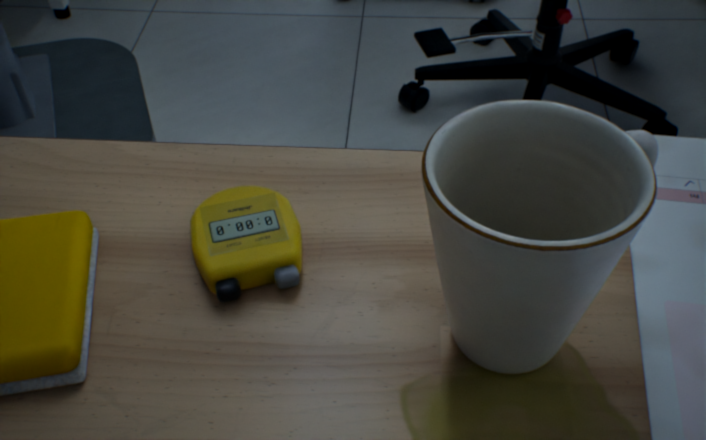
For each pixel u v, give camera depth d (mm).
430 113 1854
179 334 409
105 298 429
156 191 491
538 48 1741
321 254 448
